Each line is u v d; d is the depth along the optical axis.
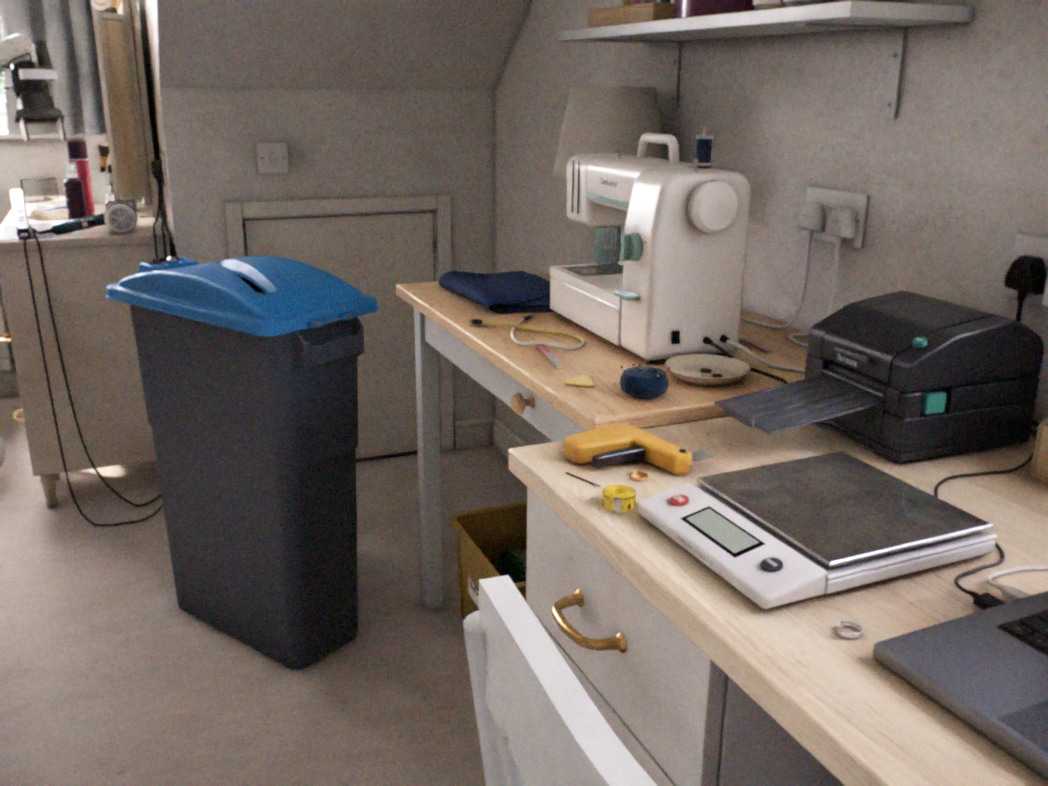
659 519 0.931
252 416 1.831
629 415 1.245
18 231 2.478
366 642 2.083
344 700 1.887
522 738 0.510
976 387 1.112
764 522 0.887
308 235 2.804
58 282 2.541
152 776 1.677
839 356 1.178
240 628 2.063
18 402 3.605
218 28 2.398
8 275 2.490
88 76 3.294
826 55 1.573
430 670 1.985
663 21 1.625
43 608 2.205
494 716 0.562
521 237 2.833
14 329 2.532
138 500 2.775
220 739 1.772
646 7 1.729
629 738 0.980
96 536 2.554
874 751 0.633
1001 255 1.305
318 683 1.939
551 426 1.447
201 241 2.690
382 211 2.855
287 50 2.528
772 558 0.831
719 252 1.432
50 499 2.706
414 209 2.890
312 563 1.932
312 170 2.754
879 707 0.677
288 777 1.677
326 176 2.774
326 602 1.991
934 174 1.395
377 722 1.823
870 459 1.127
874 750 0.634
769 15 1.371
